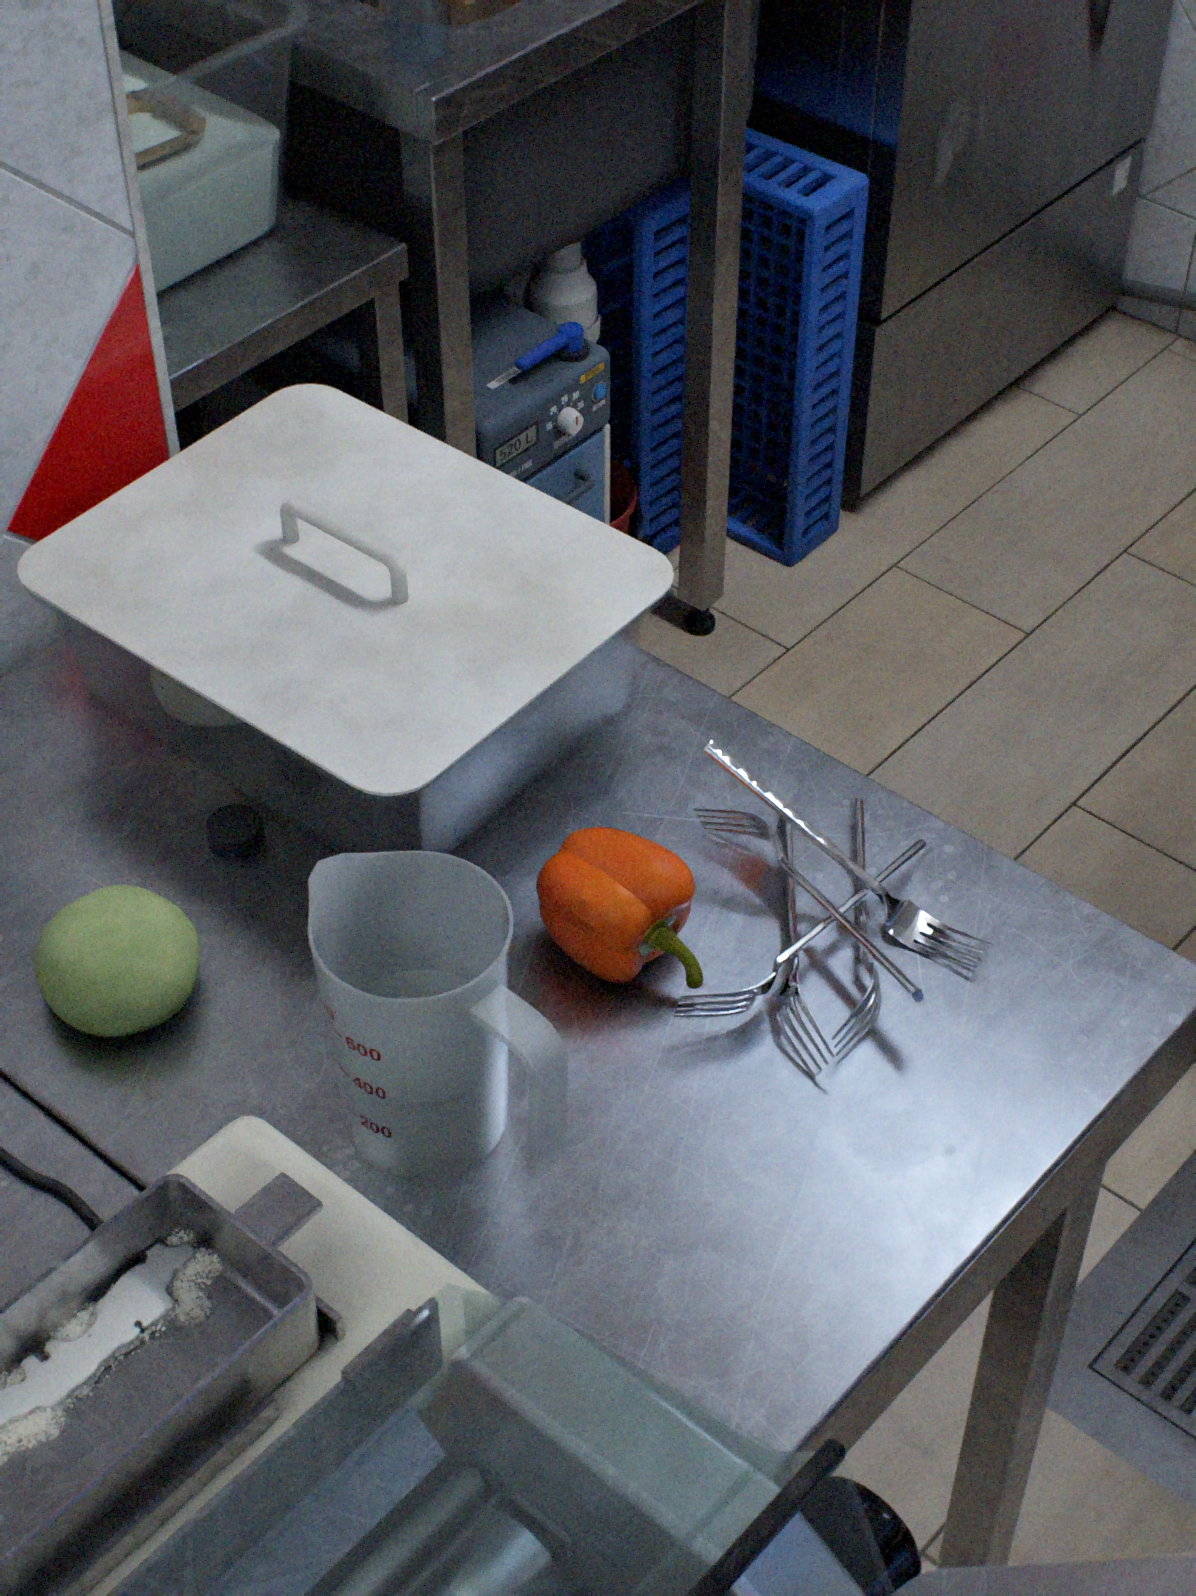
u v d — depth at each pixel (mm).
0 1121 1251
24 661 1560
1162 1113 2325
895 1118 1253
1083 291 3191
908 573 2926
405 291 2463
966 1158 1234
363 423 1525
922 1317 1170
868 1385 1152
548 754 1453
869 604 2881
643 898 1281
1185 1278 2182
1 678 1504
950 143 2716
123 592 1403
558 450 2400
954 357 2988
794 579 2915
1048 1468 2049
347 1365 862
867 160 2669
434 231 2096
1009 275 2998
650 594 1402
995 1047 1288
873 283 2765
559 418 2369
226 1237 931
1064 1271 1485
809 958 1334
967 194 2804
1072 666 2799
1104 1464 2051
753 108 2741
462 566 1420
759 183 2620
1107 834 2600
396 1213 1209
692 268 2496
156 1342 922
